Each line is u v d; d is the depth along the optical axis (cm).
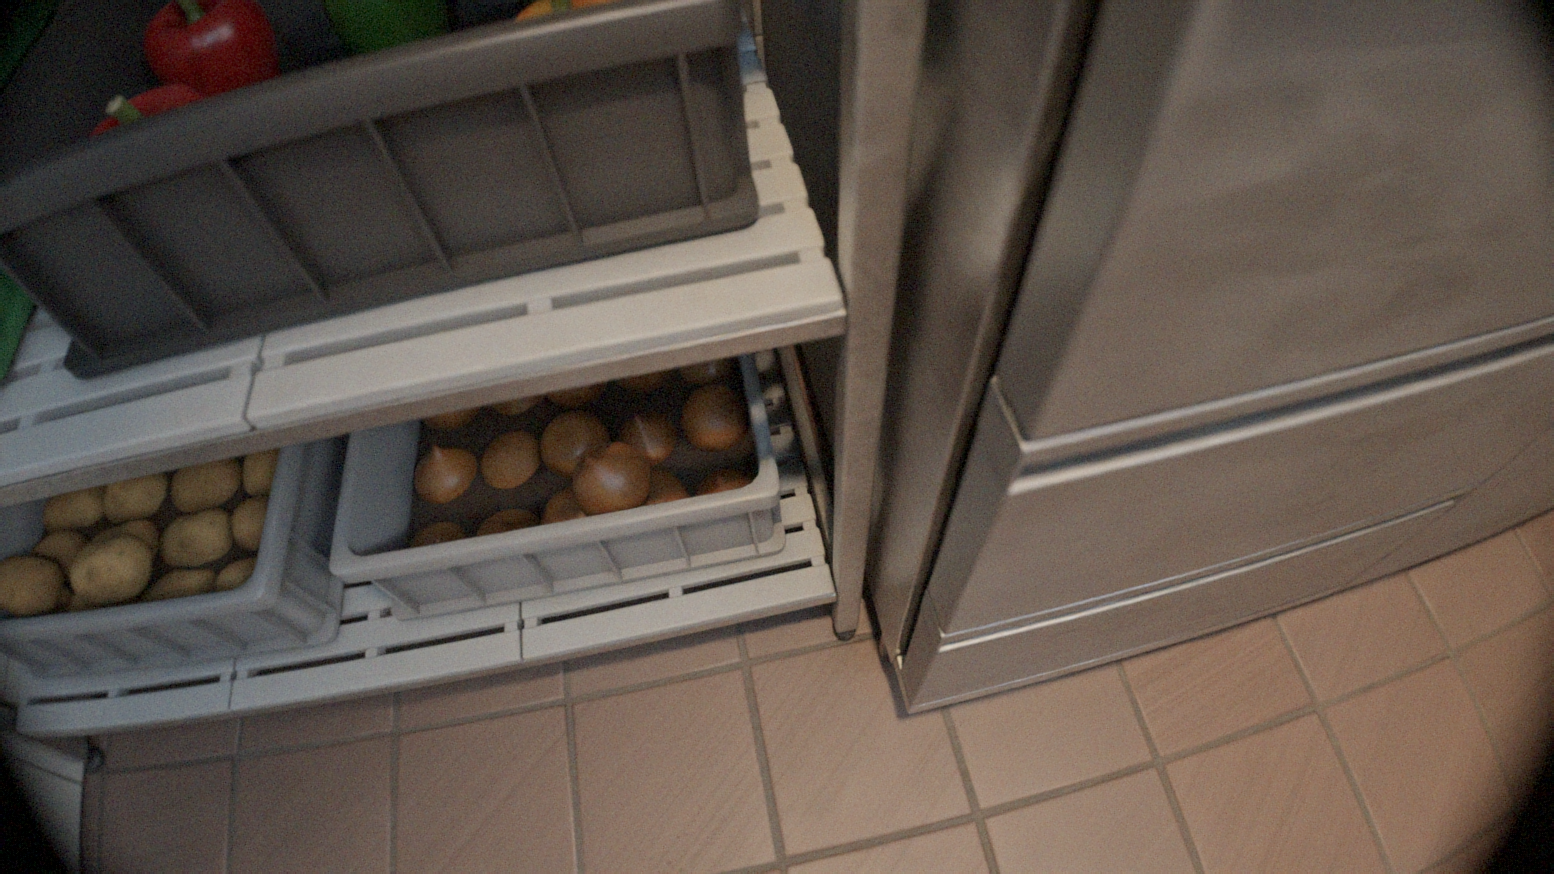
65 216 29.9
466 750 79.5
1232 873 67.8
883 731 78.6
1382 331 26.5
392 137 31.8
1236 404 28.7
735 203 39.1
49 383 37.1
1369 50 15.3
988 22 23.1
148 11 45.5
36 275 31.6
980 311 29.1
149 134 27.5
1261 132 16.9
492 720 81.3
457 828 74.9
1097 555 40.4
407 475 77.6
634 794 76.4
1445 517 56.7
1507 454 46.4
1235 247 20.4
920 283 36.4
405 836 74.5
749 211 39.0
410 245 36.7
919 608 57.5
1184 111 16.0
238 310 36.9
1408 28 15.0
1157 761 74.9
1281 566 53.9
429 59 28.6
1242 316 23.5
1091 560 40.9
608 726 80.5
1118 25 16.7
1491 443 42.9
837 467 53.8
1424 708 74.5
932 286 34.6
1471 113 17.6
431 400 36.9
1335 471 38.7
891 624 65.2
